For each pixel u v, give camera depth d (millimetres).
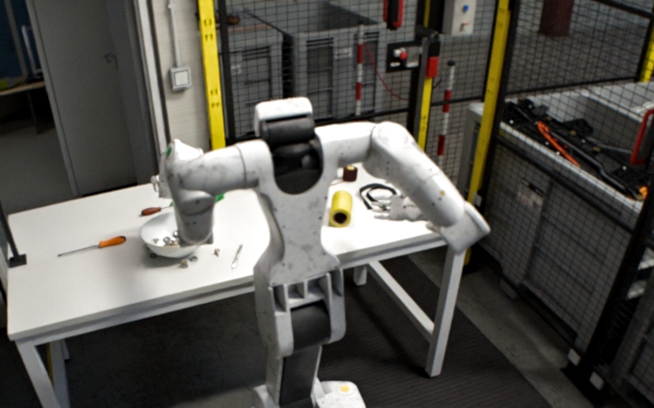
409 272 3150
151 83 2503
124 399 2586
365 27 4204
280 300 1488
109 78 3576
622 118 2776
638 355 2225
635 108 3122
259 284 1495
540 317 2806
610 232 2221
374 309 2933
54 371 2423
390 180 1332
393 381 2551
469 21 2607
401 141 1314
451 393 2472
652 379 2183
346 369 2628
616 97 3088
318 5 5089
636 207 2036
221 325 2926
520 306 2880
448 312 2305
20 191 4263
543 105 2794
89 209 2296
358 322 2866
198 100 2626
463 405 2416
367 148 1329
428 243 2045
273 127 1269
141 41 2411
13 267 2014
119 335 2921
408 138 1316
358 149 1323
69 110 3619
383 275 2774
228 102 2612
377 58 4398
